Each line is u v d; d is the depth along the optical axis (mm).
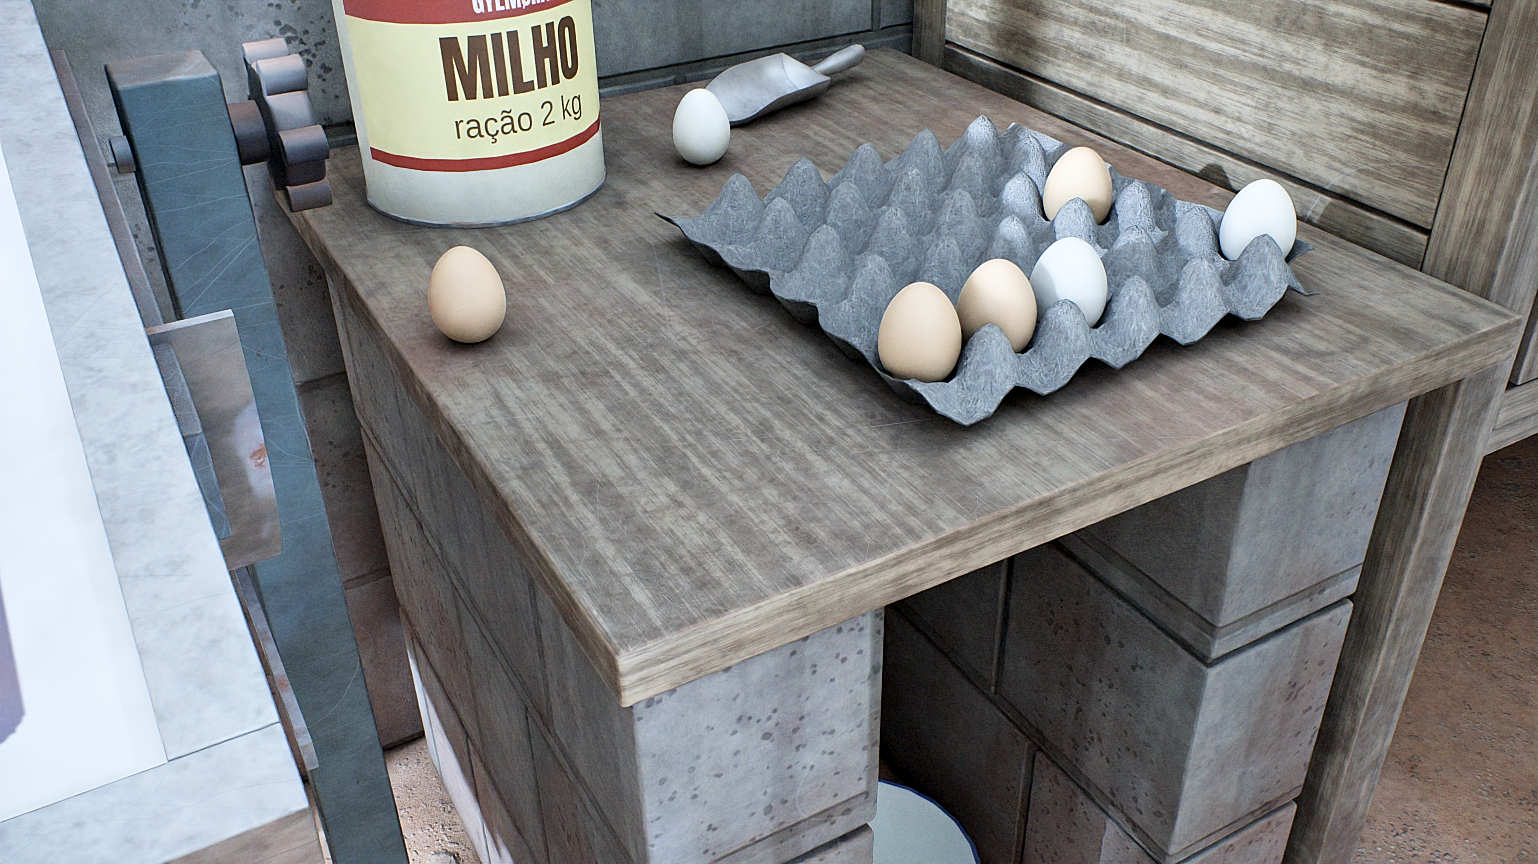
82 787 258
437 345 748
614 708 628
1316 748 1034
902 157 919
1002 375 660
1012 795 1113
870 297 730
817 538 588
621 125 1061
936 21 1199
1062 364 679
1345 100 848
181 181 496
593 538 591
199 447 355
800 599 562
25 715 269
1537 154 751
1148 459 641
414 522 1008
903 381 657
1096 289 699
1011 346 684
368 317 802
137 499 309
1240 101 922
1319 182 883
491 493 639
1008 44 1121
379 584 1242
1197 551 823
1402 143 820
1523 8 732
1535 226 786
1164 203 852
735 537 589
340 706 643
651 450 651
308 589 604
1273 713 917
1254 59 901
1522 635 1467
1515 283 804
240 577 535
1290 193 906
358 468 1174
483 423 676
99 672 278
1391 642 947
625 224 891
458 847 1239
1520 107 749
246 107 508
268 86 494
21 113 426
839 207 825
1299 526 819
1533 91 740
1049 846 1084
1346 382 698
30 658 279
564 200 910
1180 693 877
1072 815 1039
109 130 948
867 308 730
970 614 1089
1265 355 723
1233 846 984
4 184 403
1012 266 678
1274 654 879
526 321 772
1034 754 1064
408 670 1305
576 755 729
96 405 331
